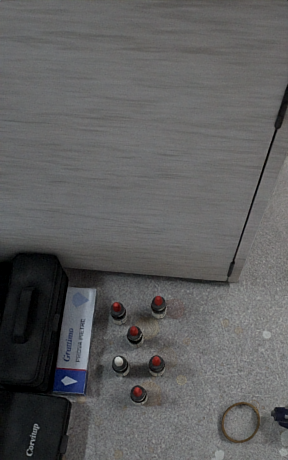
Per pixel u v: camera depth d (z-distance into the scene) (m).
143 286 0.939
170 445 0.832
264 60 0.429
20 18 0.414
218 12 0.390
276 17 0.389
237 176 0.595
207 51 0.426
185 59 0.437
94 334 0.906
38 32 0.426
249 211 0.679
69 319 0.885
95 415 0.853
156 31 0.413
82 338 0.872
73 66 0.458
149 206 0.684
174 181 0.619
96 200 0.683
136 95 0.485
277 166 0.570
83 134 0.550
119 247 0.819
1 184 0.669
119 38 0.423
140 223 0.733
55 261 0.860
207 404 0.856
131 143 0.557
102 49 0.436
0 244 0.857
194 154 0.564
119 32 0.417
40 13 0.408
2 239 0.837
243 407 0.853
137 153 0.573
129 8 0.395
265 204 0.649
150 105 0.496
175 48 0.427
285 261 0.951
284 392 0.861
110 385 0.872
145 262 0.866
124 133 0.541
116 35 0.421
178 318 0.914
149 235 0.767
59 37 0.429
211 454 0.826
